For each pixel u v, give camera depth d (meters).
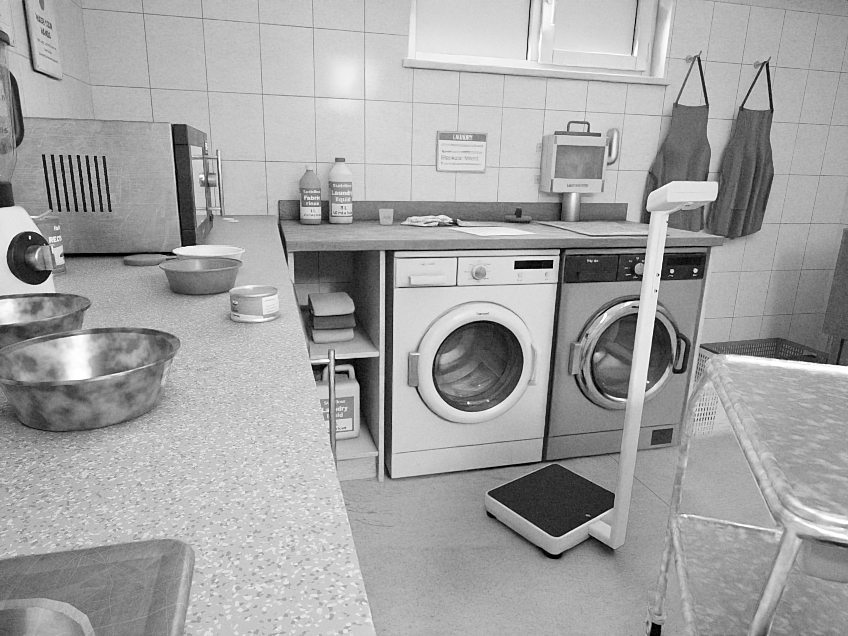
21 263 0.759
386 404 2.157
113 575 0.314
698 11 2.634
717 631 0.989
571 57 2.614
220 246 1.208
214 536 0.353
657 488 2.141
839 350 2.540
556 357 2.174
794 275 3.179
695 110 2.685
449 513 1.954
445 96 2.442
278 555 0.337
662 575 1.349
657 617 1.370
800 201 3.059
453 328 1.985
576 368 2.174
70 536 0.349
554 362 2.185
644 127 2.715
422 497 2.043
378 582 1.625
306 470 0.430
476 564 1.709
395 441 2.090
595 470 2.257
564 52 2.600
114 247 1.277
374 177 2.453
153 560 0.327
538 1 2.533
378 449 2.105
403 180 2.488
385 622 1.485
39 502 0.382
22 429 0.482
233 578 0.318
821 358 2.923
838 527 0.620
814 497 0.672
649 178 2.792
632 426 1.636
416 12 2.444
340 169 2.245
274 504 0.387
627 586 1.636
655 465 2.307
